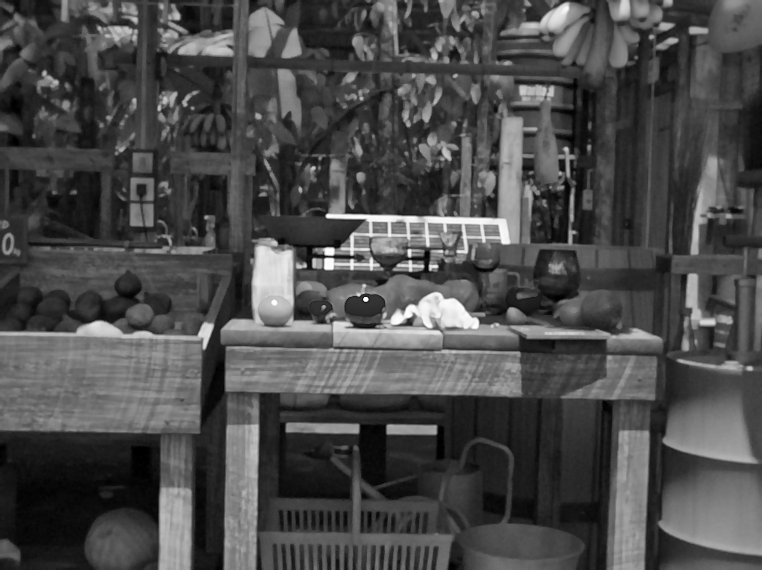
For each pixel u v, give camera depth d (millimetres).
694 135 2716
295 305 2323
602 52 1868
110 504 3917
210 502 2718
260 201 9972
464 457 2583
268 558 2101
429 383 1956
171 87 6091
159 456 4707
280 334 1940
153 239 4253
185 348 1932
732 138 7599
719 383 2069
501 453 2961
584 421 2894
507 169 6323
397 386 1954
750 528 2051
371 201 6507
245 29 2745
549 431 2749
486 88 6386
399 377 1953
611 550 2027
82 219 6255
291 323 2067
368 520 3797
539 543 2317
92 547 2486
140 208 4190
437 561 2113
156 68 4196
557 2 1891
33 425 1930
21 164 4119
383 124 6340
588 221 9688
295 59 4309
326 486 4260
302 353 1944
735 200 7636
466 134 6520
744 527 2054
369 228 6020
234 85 2751
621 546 2004
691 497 2119
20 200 5913
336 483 4312
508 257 2985
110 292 2451
